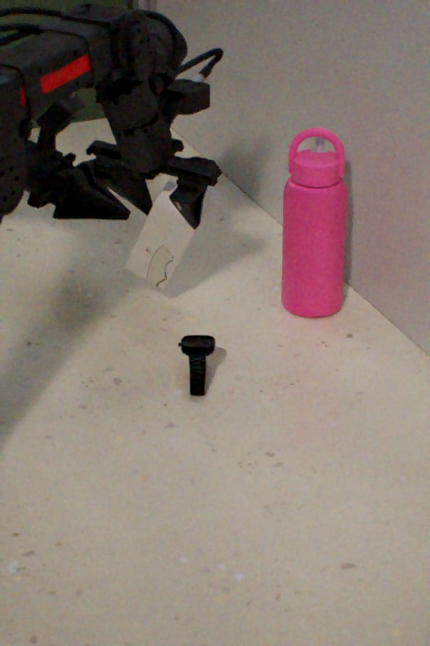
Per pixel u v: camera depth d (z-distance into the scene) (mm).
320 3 1648
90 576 1212
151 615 1165
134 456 1381
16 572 1217
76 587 1199
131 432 1421
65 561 1231
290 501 1311
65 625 1154
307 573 1214
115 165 1492
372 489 1328
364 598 1184
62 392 1493
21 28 1284
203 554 1239
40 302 1683
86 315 1652
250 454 1383
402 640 1136
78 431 1423
